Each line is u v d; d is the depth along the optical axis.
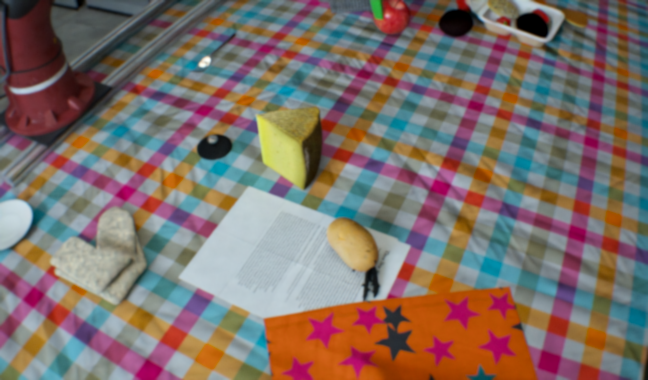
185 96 1.074
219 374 0.663
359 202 0.868
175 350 0.686
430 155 0.941
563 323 0.700
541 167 0.917
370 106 1.039
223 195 0.882
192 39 1.231
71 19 2.879
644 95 1.070
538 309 0.719
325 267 0.780
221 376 0.661
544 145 0.957
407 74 1.113
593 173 0.904
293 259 0.791
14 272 0.769
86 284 0.738
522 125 0.997
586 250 0.787
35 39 0.841
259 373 0.664
